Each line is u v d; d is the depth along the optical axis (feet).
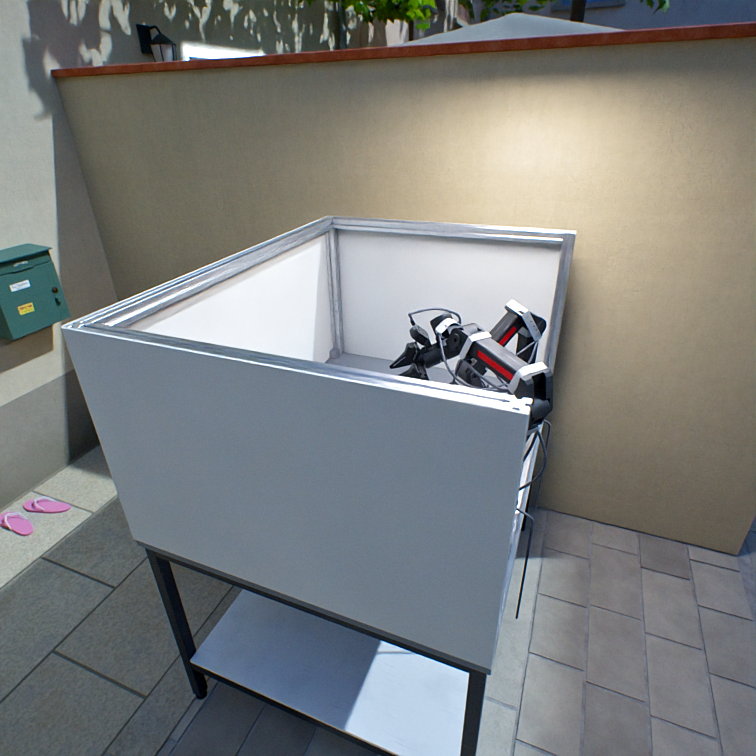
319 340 7.227
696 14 28.831
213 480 3.637
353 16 16.730
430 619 3.396
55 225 8.529
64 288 8.863
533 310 6.360
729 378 6.277
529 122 5.869
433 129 6.303
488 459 2.626
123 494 4.213
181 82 7.330
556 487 7.968
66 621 6.603
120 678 5.924
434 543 3.057
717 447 6.716
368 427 2.845
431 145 6.397
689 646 6.139
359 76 6.358
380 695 4.960
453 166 6.408
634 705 5.548
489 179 6.313
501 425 2.504
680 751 5.138
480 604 3.142
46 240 8.429
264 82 6.859
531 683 5.778
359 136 6.694
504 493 2.685
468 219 6.632
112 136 8.226
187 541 4.155
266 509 3.549
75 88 8.084
